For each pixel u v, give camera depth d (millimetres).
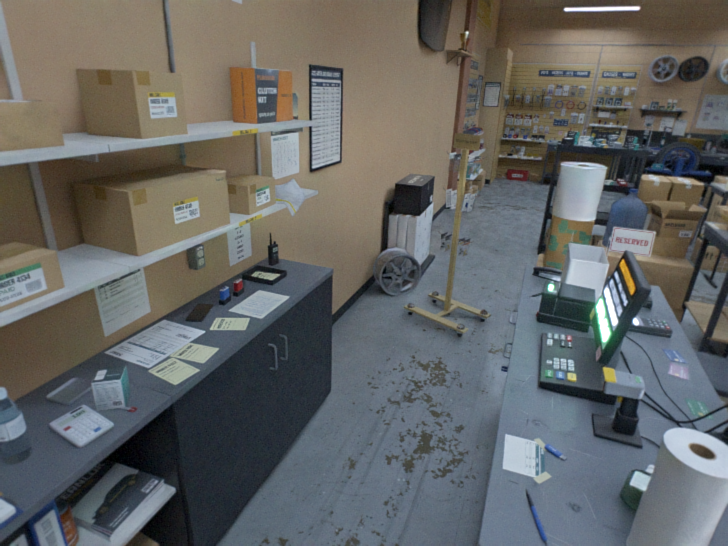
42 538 1177
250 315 1930
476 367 3222
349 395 2878
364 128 3632
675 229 3549
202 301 2037
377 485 2235
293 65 2509
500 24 9548
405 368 3179
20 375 1384
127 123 1286
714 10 8247
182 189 1476
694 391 1460
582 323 1783
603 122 9449
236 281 2079
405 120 4626
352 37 3145
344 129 3279
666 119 9053
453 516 2088
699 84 8681
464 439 2552
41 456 1176
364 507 2115
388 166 4365
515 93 9866
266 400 2010
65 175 1409
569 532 972
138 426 1311
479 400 2879
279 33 2335
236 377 1753
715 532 985
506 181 10032
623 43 8896
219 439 1716
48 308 1430
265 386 1980
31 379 1418
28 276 1062
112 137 1304
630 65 8956
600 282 1949
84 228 1431
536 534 965
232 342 1726
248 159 2271
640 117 9201
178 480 1560
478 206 7748
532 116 9896
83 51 1396
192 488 1609
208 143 1982
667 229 3557
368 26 3367
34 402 1369
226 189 1668
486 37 8509
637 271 1337
